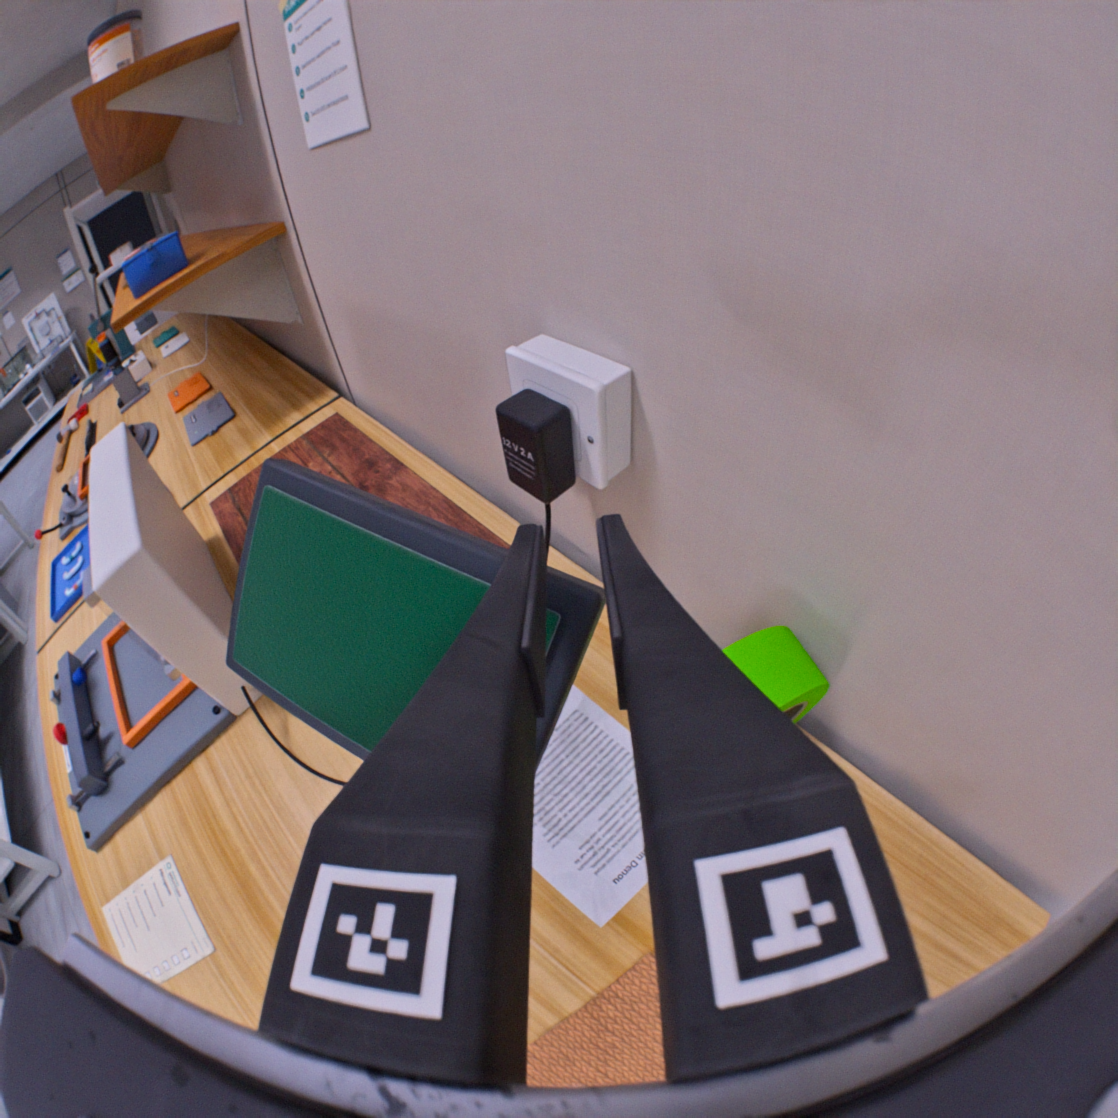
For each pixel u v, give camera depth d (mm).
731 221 184
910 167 107
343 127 299
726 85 131
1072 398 109
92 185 2476
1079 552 135
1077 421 112
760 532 304
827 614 299
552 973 271
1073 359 101
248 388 805
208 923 279
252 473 631
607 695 403
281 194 470
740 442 272
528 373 318
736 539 325
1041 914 203
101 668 426
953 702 245
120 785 339
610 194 216
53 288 2866
